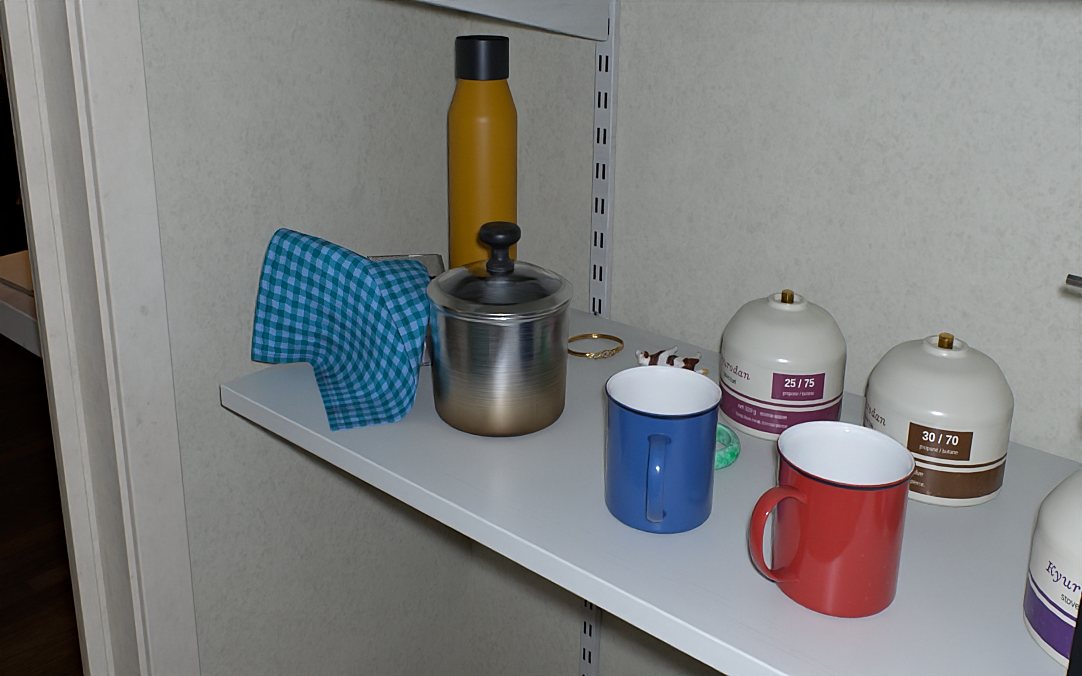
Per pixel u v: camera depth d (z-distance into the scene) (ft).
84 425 3.173
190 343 3.187
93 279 2.919
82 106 2.781
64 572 7.356
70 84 2.772
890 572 2.010
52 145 2.927
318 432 2.769
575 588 2.190
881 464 2.135
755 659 1.902
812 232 3.089
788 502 2.034
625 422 2.264
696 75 3.254
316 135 3.427
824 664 1.888
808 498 1.983
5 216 16.950
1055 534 1.876
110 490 3.137
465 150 3.366
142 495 3.105
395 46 3.632
